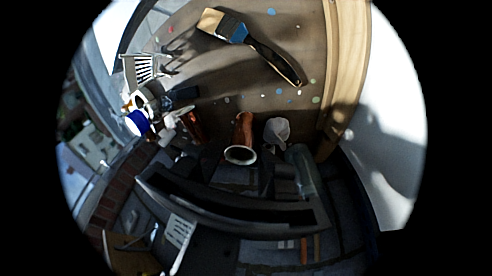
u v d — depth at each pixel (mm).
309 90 119
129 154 361
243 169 308
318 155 189
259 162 109
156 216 190
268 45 88
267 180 92
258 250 110
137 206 214
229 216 54
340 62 61
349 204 101
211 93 153
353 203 96
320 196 160
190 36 81
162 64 109
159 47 84
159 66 111
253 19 63
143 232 123
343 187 142
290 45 81
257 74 121
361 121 61
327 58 73
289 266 61
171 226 166
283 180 58
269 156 90
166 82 137
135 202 231
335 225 87
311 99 129
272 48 90
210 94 154
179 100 167
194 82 139
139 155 427
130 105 158
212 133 225
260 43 83
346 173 148
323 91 112
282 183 56
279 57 91
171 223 174
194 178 62
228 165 338
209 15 56
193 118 161
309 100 131
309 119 157
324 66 85
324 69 88
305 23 50
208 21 63
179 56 103
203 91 151
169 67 116
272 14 53
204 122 204
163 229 154
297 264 59
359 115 63
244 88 140
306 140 197
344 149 99
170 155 386
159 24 341
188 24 65
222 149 120
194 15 56
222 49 99
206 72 126
